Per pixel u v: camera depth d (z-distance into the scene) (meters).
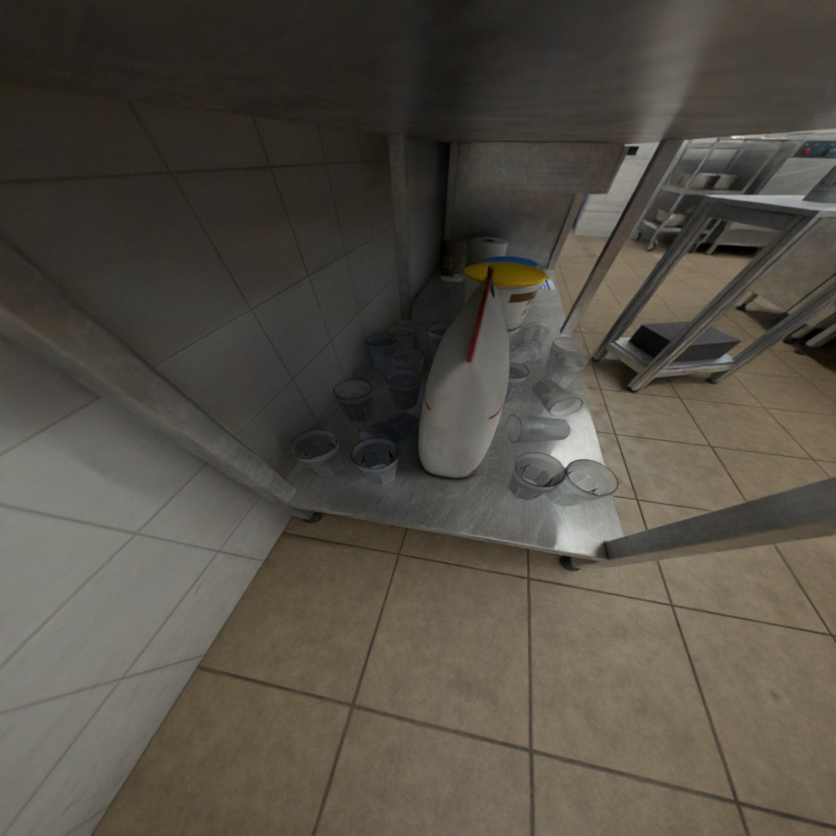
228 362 0.451
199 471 0.444
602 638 0.580
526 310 1.043
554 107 0.244
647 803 0.434
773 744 0.480
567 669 0.545
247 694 0.512
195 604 0.498
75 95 0.240
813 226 0.648
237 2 0.078
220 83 0.181
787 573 0.678
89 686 0.358
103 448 0.316
